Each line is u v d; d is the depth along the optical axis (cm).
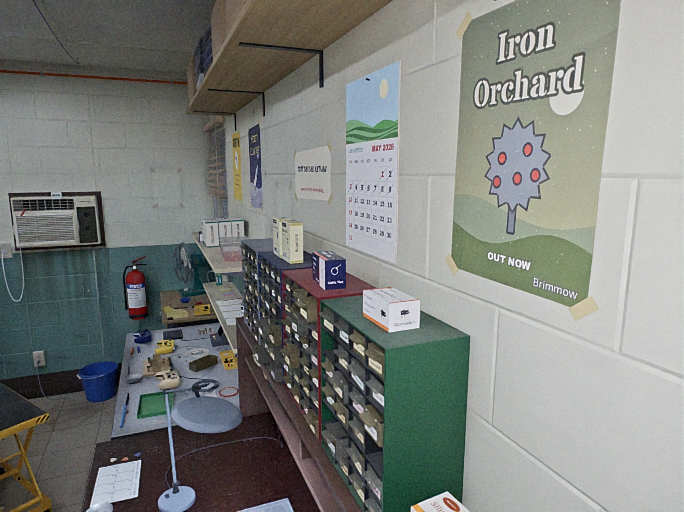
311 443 104.6
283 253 142.2
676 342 46.7
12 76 334.2
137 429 192.3
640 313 50.0
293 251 135.8
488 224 71.6
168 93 374.1
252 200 241.5
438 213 84.3
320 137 139.8
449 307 83.1
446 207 81.9
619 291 52.2
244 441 183.5
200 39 205.3
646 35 47.4
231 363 256.3
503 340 70.4
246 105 240.5
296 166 164.5
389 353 70.7
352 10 99.6
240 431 190.6
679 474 47.3
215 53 159.1
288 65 150.9
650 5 46.8
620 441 53.3
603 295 54.1
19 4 220.0
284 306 128.2
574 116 55.8
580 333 57.4
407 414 73.8
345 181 124.0
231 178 301.8
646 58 47.6
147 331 299.6
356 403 84.5
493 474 74.9
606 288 53.7
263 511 145.2
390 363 71.0
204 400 119.2
